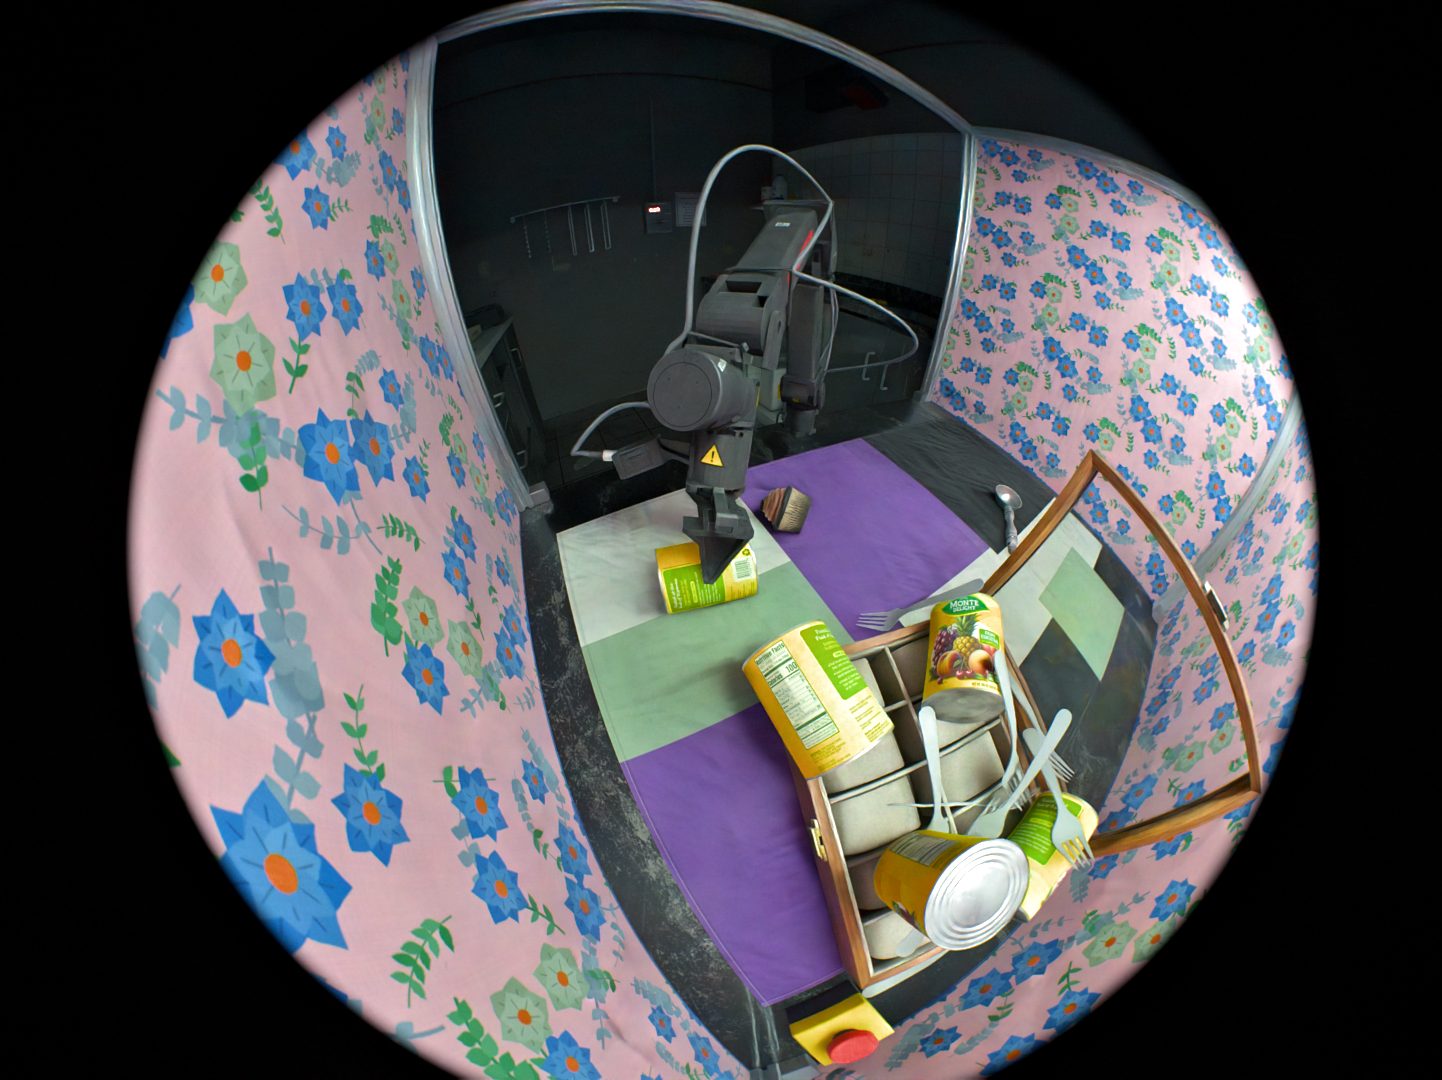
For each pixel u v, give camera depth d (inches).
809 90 21.90
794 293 15.50
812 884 7.58
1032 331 17.31
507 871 4.14
